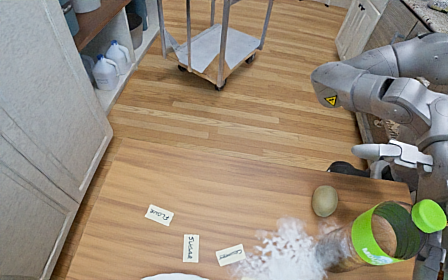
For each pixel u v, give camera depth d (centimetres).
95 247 31.3
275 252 33.0
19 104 61.6
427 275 20.5
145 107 161.4
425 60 28.7
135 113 157.6
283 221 36.0
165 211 35.8
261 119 162.1
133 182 38.3
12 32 54.0
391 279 30.5
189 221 35.1
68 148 90.8
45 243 79.6
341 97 33.6
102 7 130.7
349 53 178.9
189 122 156.0
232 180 39.9
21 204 66.6
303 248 33.5
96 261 30.1
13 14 52.9
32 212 72.0
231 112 164.0
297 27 249.6
